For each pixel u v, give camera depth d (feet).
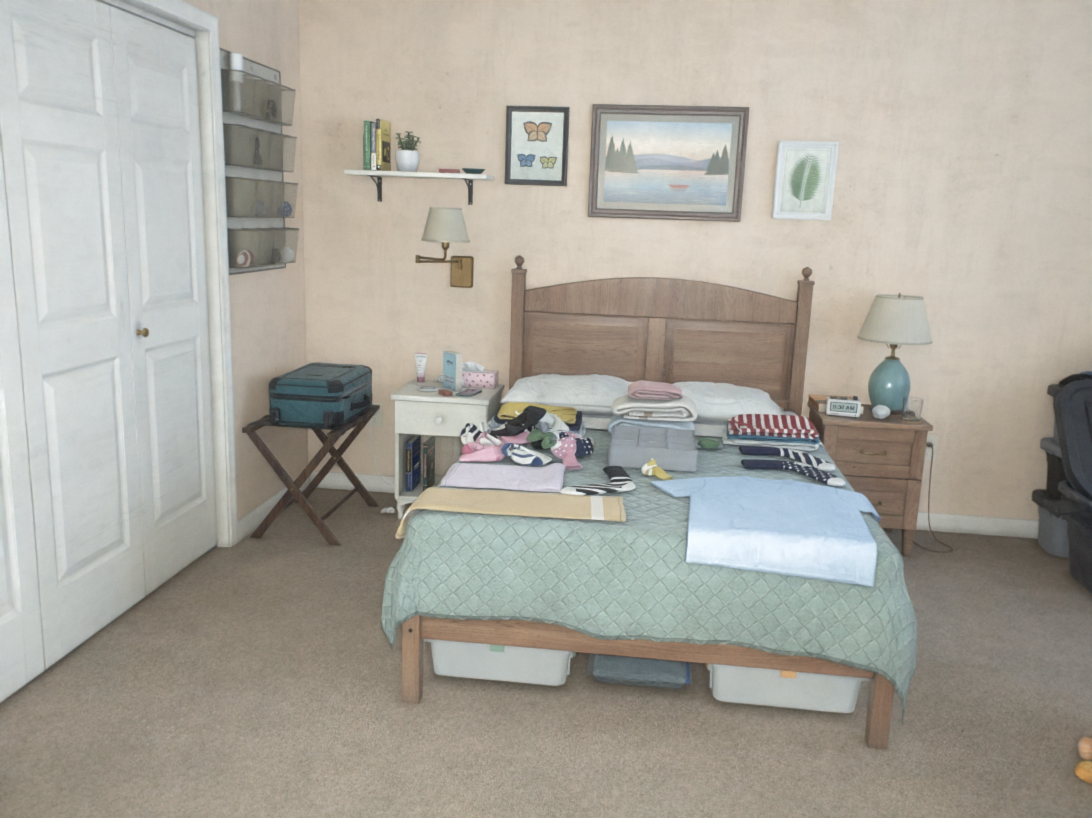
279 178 13.653
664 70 13.615
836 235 13.789
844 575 8.041
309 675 9.327
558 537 8.338
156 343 10.851
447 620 8.682
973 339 13.856
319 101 14.293
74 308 9.308
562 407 12.393
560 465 9.959
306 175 14.543
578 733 8.451
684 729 8.583
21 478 8.673
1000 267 13.613
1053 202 13.359
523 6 13.670
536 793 7.564
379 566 12.207
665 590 8.238
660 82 13.654
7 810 7.185
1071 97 13.067
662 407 11.584
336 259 14.753
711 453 11.172
